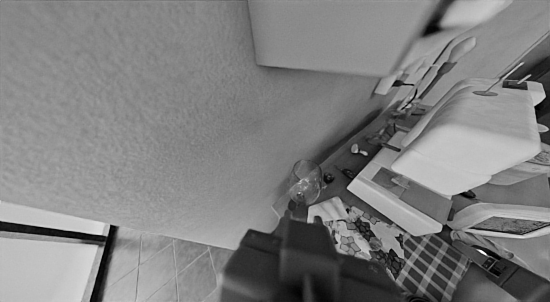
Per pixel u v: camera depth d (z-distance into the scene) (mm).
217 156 214
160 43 107
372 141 561
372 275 74
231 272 72
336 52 86
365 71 78
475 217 266
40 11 73
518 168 330
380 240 311
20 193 105
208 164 211
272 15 111
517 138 160
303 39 99
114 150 127
